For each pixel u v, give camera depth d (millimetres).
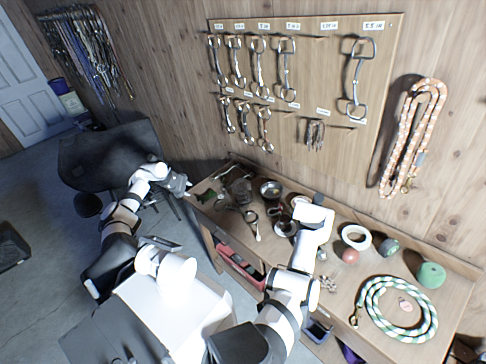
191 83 1602
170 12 1376
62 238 2656
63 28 2979
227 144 1675
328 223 781
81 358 463
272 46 988
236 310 1801
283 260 1068
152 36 1648
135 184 1035
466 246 865
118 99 2955
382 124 855
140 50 1879
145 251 521
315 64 896
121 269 644
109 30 2098
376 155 931
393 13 667
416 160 784
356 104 813
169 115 2119
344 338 938
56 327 1928
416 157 780
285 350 497
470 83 638
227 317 527
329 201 1203
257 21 978
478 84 628
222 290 582
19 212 3135
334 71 859
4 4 3744
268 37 980
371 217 1103
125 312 528
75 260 2399
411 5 641
